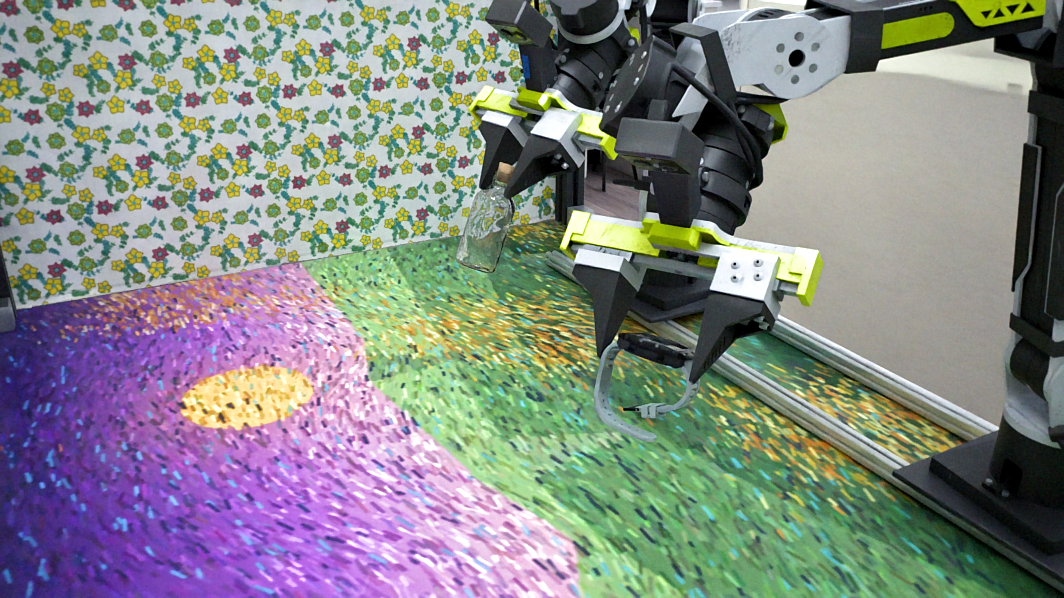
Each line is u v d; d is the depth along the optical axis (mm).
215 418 988
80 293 1312
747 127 617
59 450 926
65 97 1209
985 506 790
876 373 1049
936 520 821
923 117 2146
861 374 1069
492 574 752
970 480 809
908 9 587
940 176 2136
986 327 2101
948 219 2139
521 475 888
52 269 1277
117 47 1215
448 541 792
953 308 2174
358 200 1464
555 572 754
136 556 771
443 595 728
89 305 1282
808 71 594
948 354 2212
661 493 860
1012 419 780
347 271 1411
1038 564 727
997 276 2050
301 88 1356
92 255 1299
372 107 1419
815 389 1054
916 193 2207
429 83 1454
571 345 1164
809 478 884
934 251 2192
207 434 957
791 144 2555
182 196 1329
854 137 2347
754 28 578
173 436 953
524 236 1572
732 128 614
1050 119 669
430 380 1073
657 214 609
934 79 2099
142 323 1224
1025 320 756
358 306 1281
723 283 580
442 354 1138
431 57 1440
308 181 1413
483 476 886
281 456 918
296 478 882
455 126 1499
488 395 1039
